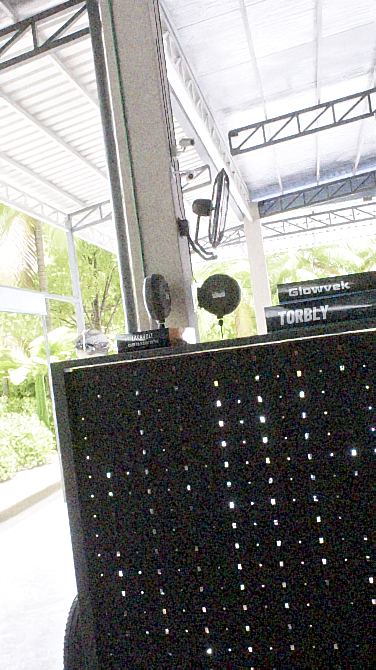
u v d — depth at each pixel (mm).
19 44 5745
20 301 8261
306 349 1500
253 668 1599
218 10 6906
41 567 6017
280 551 1506
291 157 12810
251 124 10105
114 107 4933
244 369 1529
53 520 7916
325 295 1526
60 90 6763
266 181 14183
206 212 4665
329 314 1531
